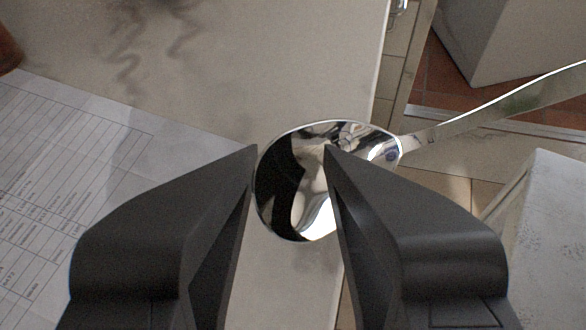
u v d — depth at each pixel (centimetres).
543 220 35.4
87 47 31.7
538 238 34.5
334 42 31.2
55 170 25.6
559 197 36.5
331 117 27.3
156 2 34.4
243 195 12.8
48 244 23.0
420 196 9.3
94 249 7.1
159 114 27.9
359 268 11.1
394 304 7.6
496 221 45.5
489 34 123.0
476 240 7.4
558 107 139.6
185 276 7.4
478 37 128.8
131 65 30.5
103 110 28.1
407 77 96.2
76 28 33.0
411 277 7.1
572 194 36.6
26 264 22.4
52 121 27.7
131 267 7.0
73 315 6.9
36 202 24.4
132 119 27.6
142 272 7.0
